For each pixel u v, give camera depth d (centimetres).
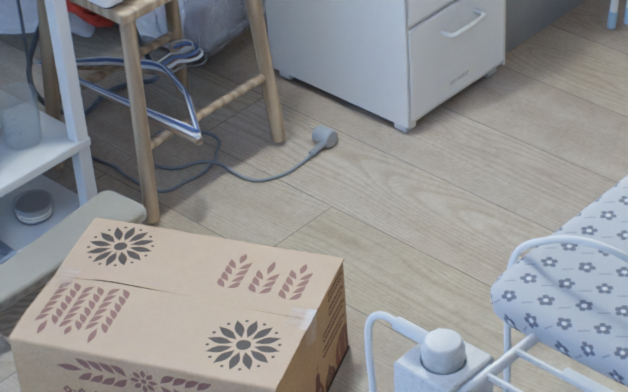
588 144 323.4
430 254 299.2
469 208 309.4
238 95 315.1
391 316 148.3
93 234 278.2
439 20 321.1
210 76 351.1
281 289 263.9
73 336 257.8
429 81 326.3
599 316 147.2
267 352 252.2
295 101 341.6
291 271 267.4
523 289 150.8
